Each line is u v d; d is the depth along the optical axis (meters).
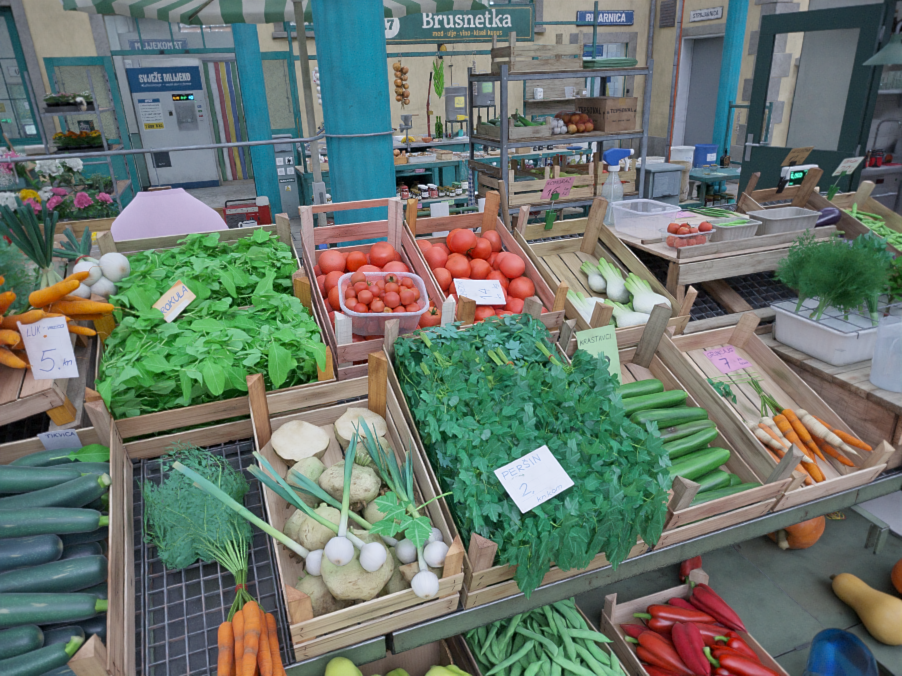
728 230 1.808
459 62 10.021
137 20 8.426
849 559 1.828
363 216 2.066
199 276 1.487
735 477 1.381
